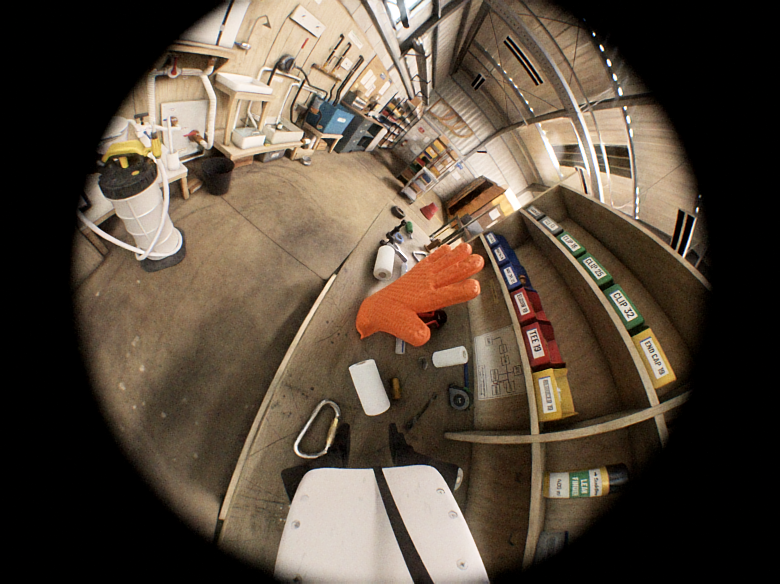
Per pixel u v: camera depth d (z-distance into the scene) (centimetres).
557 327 40.6
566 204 49.7
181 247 54.8
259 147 99.4
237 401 52.2
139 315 26.8
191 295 55.4
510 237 74.4
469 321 77.1
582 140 73.6
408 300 25.2
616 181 164.3
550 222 45.0
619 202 187.1
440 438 31.7
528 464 20.5
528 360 30.7
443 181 727.4
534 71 99.2
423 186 378.3
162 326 36.7
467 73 316.4
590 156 77.2
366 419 24.4
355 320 34.2
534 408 22.0
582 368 26.3
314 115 151.0
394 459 9.9
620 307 16.1
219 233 79.7
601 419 11.3
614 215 22.4
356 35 69.3
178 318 45.6
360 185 254.6
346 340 30.5
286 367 21.2
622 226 20.5
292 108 120.0
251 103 75.8
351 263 41.0
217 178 71.3
